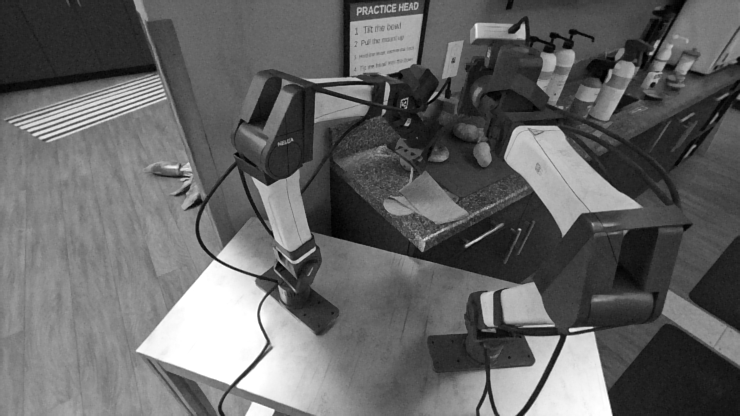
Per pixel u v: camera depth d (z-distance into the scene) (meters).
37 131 2.806
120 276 1.779
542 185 0.417
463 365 0.641
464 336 0.686
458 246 1.014
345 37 0.867
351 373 0.630
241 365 0.631
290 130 0.451
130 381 1.396
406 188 0.842
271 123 0.444
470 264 1.161
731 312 1.790
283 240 0.597
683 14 1.825
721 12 1.714
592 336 0.711
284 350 0.656
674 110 1.493
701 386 1.489
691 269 2.013
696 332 1.693
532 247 1.501
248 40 0.748
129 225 2.059
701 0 1.754
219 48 0.724
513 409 0.597
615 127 1.316
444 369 0.634
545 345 0.691
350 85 0.523
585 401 0.613
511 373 0.644
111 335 1.538
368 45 0.923
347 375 0.627
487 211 0.920
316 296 0.740
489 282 0.804
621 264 0.356
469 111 0.652
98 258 1.860
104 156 2.590
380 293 0.766
